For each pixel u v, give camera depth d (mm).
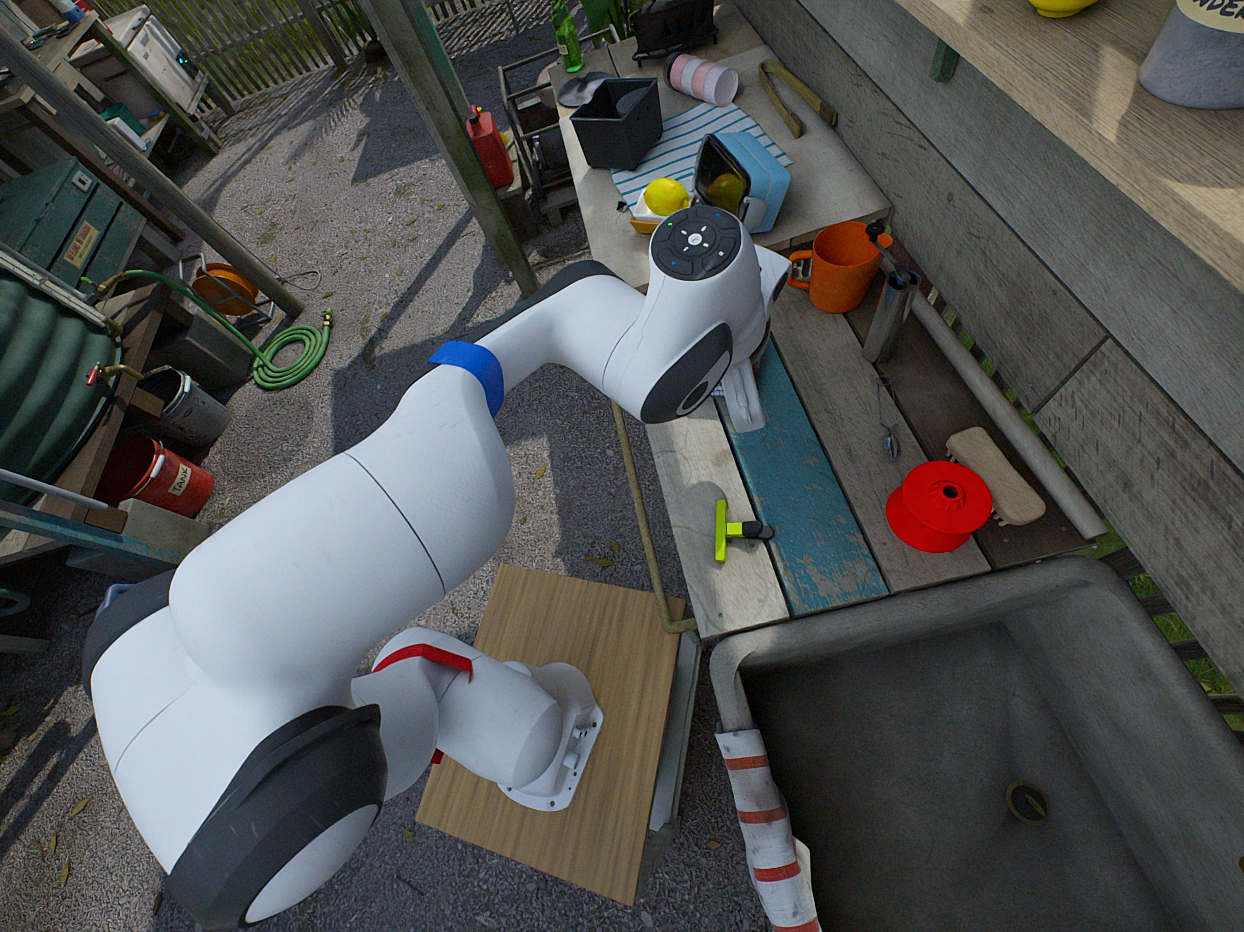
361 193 3091
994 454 743
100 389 1837
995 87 682
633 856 763
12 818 1691
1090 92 391
